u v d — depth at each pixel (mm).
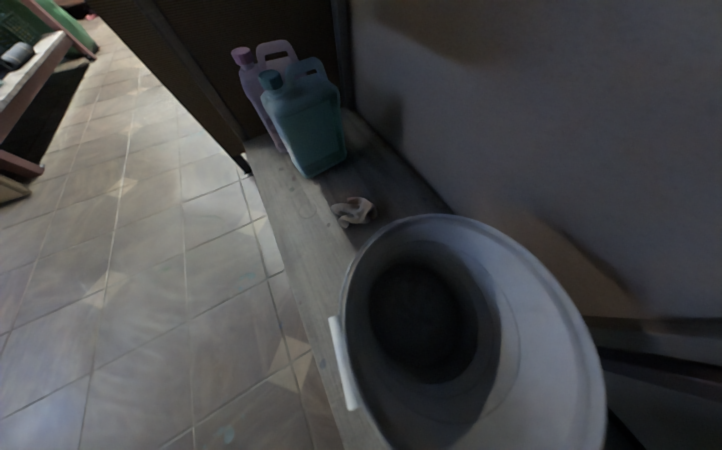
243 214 754
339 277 413
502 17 250
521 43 245
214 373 499
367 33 508
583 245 286
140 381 495
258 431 441
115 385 493
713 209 179
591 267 290
